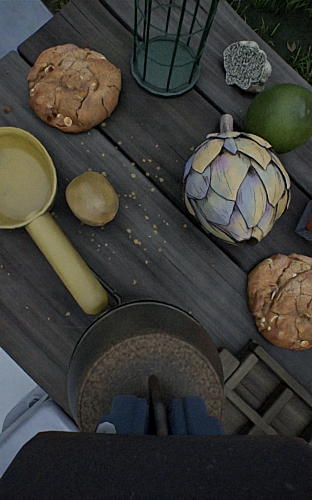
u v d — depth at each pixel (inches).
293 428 11.50
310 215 12.07
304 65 47.40
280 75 13.72
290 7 47.87
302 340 11.81
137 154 12.61
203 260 12.31
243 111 13.29
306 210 12.68
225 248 12.53
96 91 11.68
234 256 12.51
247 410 10.82
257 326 12.02
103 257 11.94
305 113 10.41
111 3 13.36
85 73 11.53
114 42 13.16
